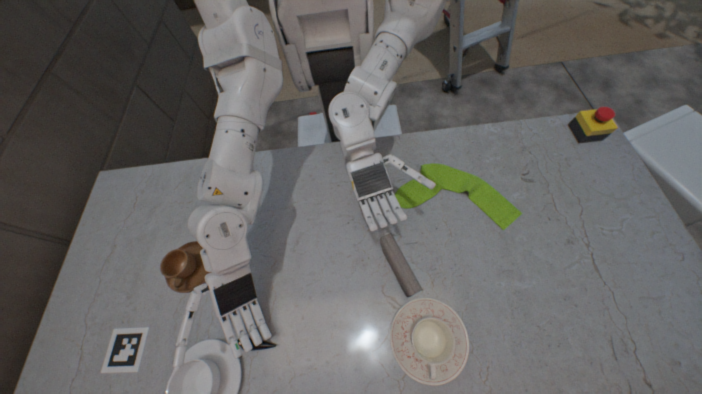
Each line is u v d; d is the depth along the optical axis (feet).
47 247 2.267
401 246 2.050
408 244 2.052
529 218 2.061
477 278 1.902
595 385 1.578
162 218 2.336
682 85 5.543
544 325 1.739
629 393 1.547
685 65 5.776
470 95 5.898
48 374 1.855
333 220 2.192
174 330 1.918
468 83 6.060
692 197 2.884
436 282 1.914
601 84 5.731
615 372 1.597
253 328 1.729
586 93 5.657
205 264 1.539
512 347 1.701
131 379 1.801
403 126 5.673
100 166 2.851
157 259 2.171
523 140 2.375
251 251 2.134
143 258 2.185
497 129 2.450
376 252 2.046
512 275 1.891
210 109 5.262
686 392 1.524
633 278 1.814
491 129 2.456
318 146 2.537
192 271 2.013
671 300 1.736
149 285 2.080
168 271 1.974
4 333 1.922
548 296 1.812
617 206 2.042
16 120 2.176
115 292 2.078
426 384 1.594
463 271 1.931
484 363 1.677
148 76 3.711
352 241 2.100
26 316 2.063
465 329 1.700
